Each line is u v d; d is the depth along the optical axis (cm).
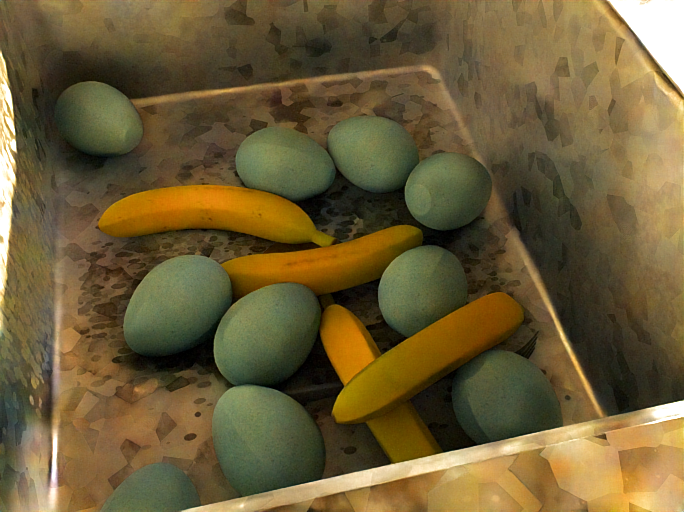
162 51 56.7
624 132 36.7
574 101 41.2
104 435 41.6
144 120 58.8
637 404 39.7
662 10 36.8
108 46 55.2
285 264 45.4
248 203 49.4
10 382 36.0
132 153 56.4
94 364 44.5
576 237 43.6
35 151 48.6
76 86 52.3
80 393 43.2
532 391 37.7
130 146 52.8
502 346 46.4
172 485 35.1
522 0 45.6
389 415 38.3
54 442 41.0
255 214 49.0
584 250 42.9
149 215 49.1
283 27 57.5
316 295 46.4
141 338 41.9
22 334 39.2
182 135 57.9
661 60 34.0
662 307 35.9
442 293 42.0
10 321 37.4
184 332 41.8
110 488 39.6
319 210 53.3
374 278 47.6
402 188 55.0
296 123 59.3
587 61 39.1
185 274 41.9
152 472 35.7
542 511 20.3
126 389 43.5
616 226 38.9
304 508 20.1
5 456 33.7
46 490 38.9
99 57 55.8
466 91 58.0
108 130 51.3
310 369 44.8
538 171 47.3
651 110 34.1
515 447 21.5
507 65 49.4
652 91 33.8
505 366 38.2
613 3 37.0
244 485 35.8
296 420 36.7
